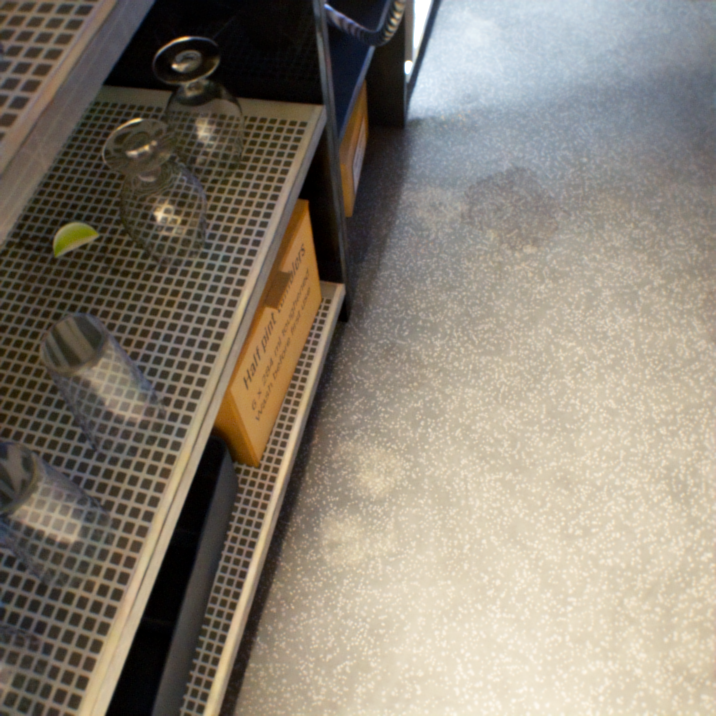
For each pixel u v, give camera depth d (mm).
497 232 1180
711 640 817
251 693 853
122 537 542
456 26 1491
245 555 841
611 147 1248
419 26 1348
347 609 890
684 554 871
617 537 892
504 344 1064
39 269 706
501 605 868
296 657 867
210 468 888
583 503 921
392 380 1057
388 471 980
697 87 1299
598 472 940
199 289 664
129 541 540
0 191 309
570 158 1247
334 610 891
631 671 811
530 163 1254
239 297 652
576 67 1372
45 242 725
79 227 707
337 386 1064
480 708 812
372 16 1043
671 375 1000
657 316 1054
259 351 812
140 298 668
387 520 944
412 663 846
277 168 737
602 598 856
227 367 621
